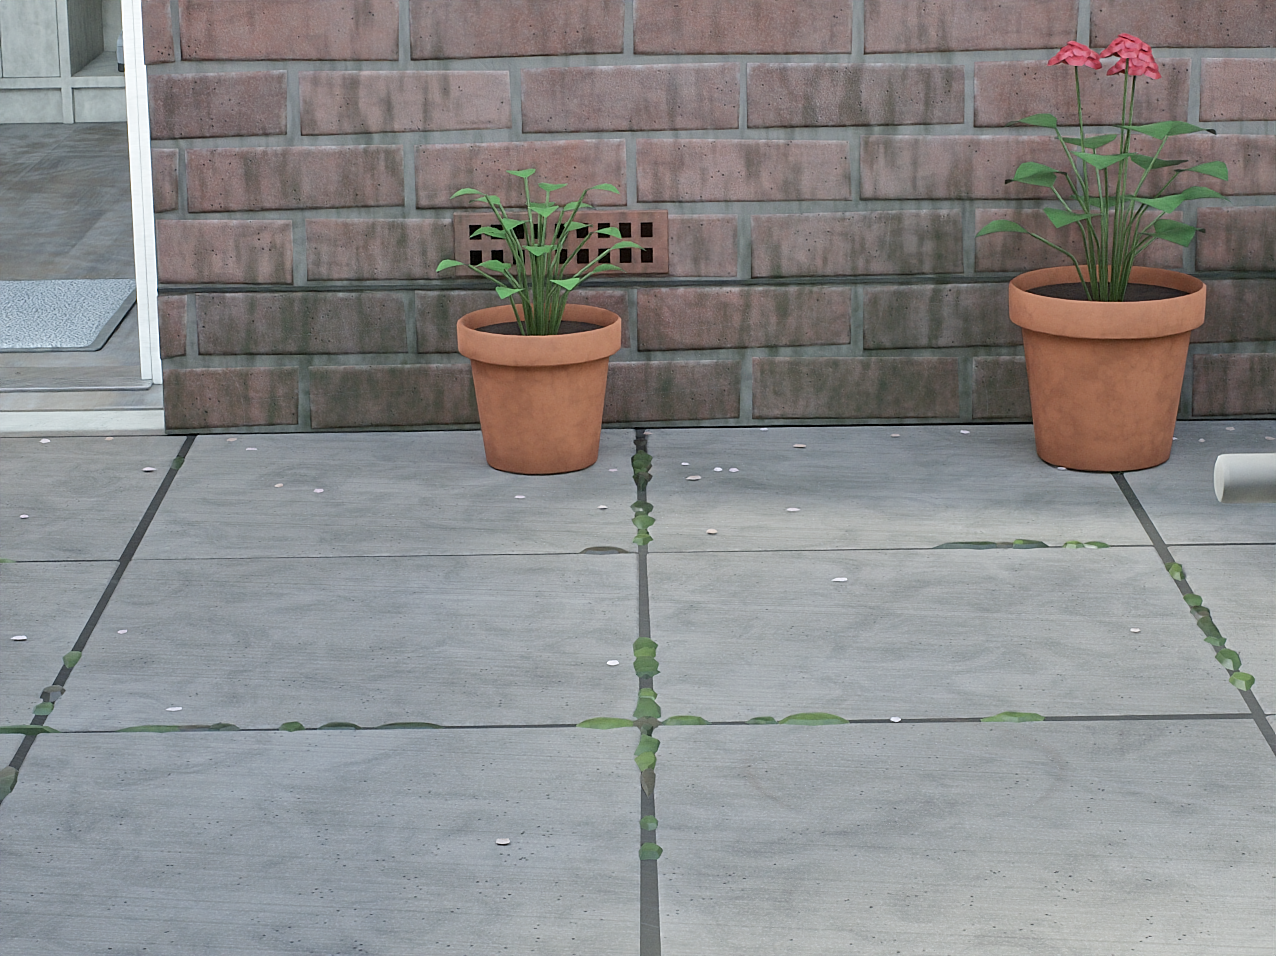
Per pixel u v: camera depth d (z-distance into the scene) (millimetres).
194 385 3218
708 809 2175
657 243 3179
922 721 2351
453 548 2813
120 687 2445
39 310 3815
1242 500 1615
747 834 2129
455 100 3145
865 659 2492
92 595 2687
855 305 3202
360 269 3188
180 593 2686
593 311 3119
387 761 2277
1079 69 3139
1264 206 3177
